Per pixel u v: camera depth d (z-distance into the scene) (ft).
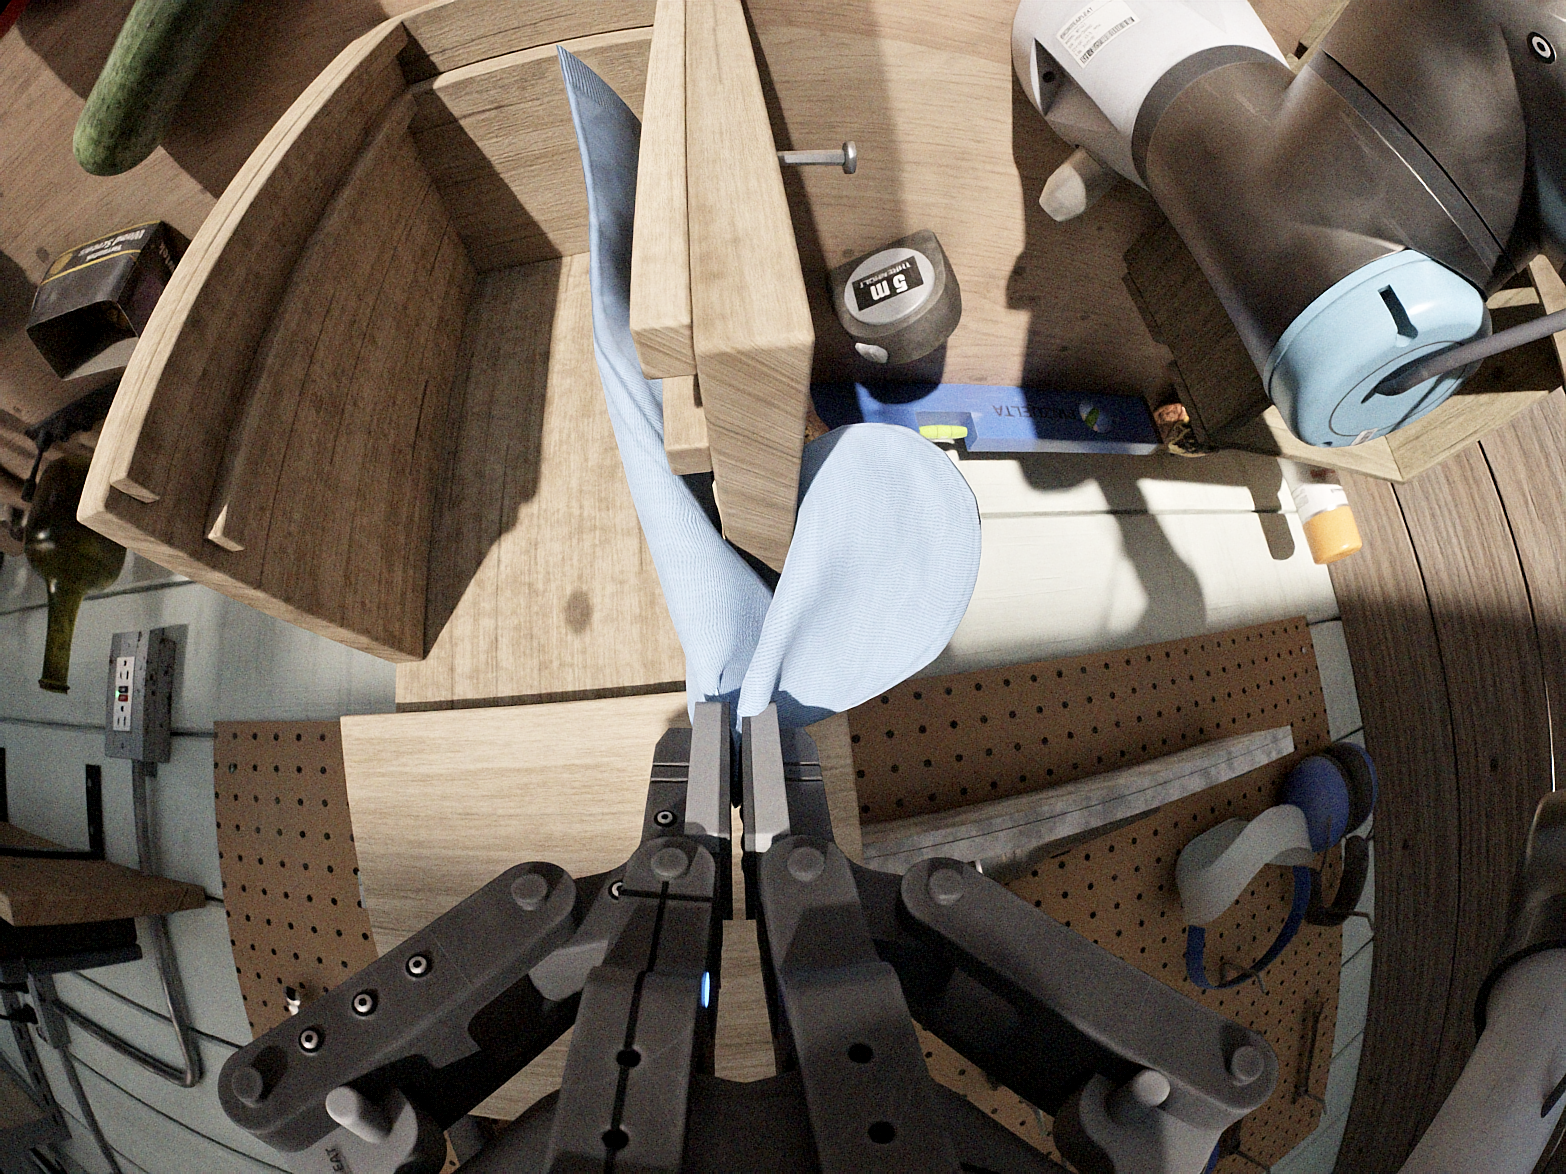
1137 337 1.314
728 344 0.225
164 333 0.237
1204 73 0.375
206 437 0.299
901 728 1.403
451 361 0.756
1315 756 1.381
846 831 0.584
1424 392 0.356
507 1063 0.194
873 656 0.424
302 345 0.414
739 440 0.293
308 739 1.169
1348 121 0.233
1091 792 1.103
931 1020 0.235
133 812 1.019
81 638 1.113
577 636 0.668
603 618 0.676
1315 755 1.393
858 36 0.595
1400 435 1.173
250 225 0.284
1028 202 0.912
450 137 0.572
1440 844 1.221
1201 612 1.740
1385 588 1.618
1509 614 1.012
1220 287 0.487
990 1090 1.135
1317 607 1.857
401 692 0.637
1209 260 0.482
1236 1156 1.051
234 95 0.380
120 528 0.223
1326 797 1.263
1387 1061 1.088
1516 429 0.900
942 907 0.228
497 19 0.452
